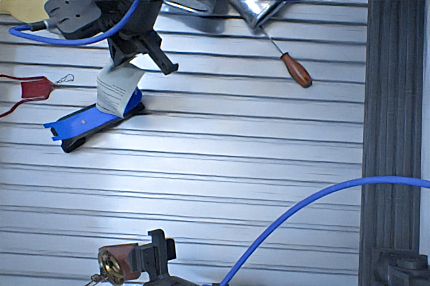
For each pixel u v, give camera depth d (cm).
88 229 65.4
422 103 67.6
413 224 62.4
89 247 65.1
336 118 67.1
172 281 42.2
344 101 67.5
